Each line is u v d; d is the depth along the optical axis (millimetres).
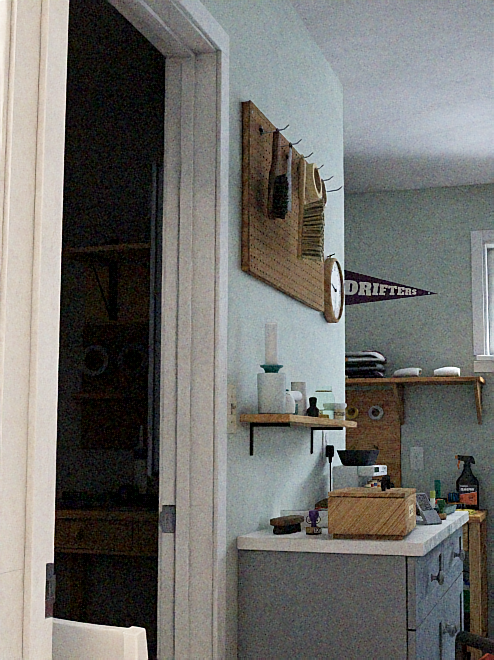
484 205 5017
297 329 2920
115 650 1148
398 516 2239
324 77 3372
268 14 2727
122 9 2066
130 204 3747
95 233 3781
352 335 5158
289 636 2268
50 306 1124
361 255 5190
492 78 3570
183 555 2169
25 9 1110
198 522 2178
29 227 1106
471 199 5042
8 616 1038
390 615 2202
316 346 3140
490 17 3056
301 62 3069
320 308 3110
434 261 5066
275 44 2786
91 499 3547
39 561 1082
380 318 5122
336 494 2282
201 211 2258
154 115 3757
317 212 2720
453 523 2783
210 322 2221
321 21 3099
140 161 3754
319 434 3143
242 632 2303
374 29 3156
